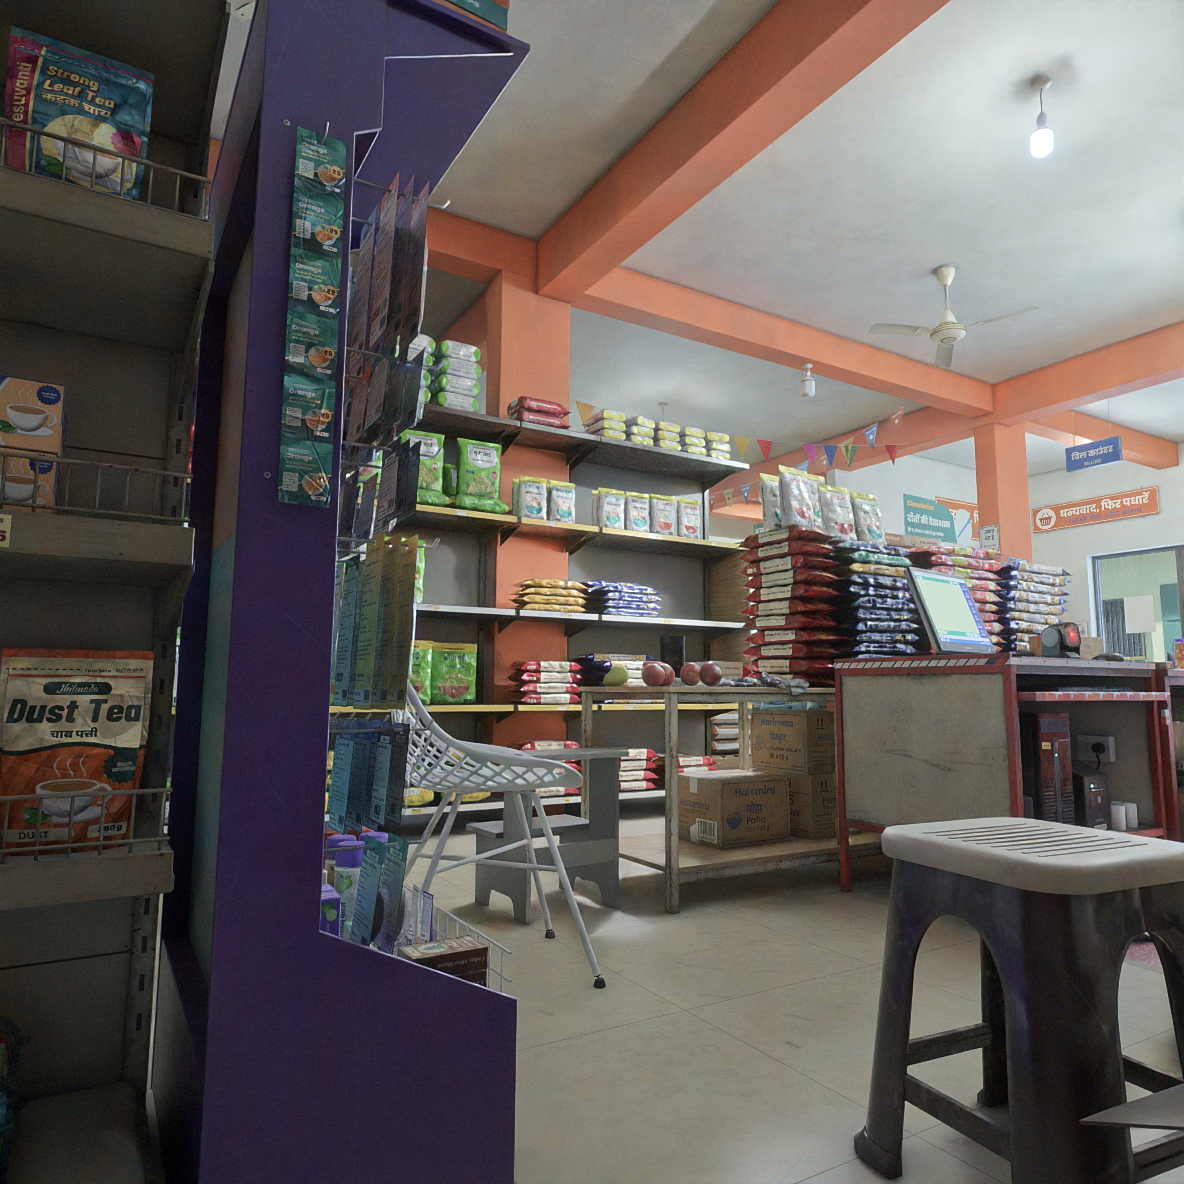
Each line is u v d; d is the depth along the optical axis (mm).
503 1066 1063
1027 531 7206
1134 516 9093
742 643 5106
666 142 3781
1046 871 1063
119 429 1195
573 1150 1273
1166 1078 1228
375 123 1101
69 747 865
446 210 4596
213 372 1559
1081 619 9532
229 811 928
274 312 1009
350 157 1079
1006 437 7183
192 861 1457
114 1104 1044
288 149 1038
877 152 4081
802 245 4938
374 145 1442
